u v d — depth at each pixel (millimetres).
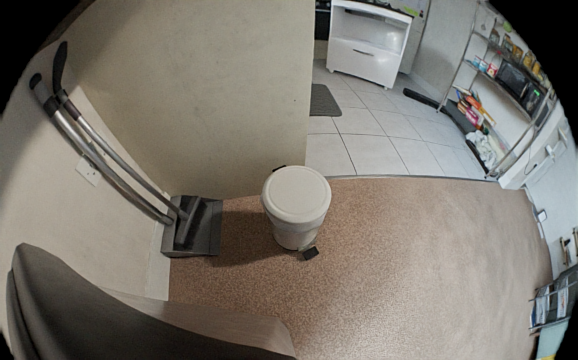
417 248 634
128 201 446
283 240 575
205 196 726
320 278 611
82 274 238
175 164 528
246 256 654
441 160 861
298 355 500
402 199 737
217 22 180
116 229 387
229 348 73
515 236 588
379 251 641
